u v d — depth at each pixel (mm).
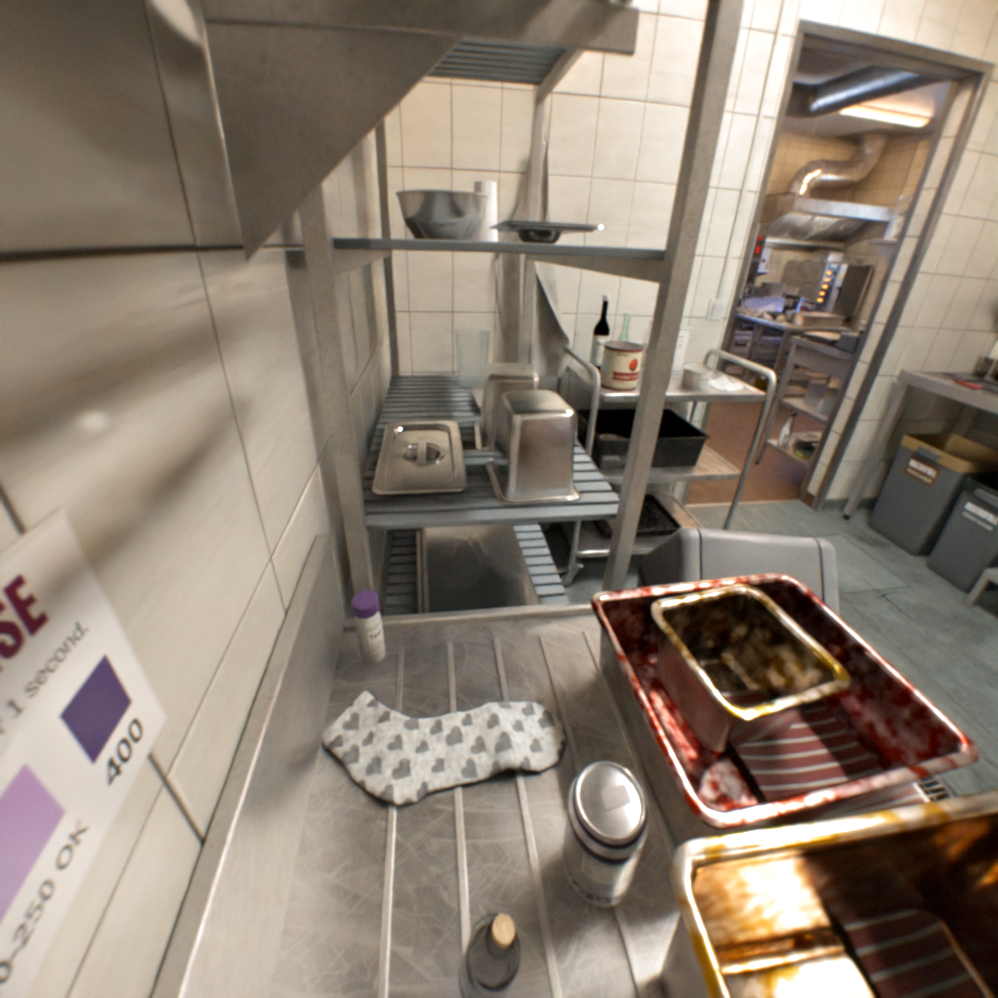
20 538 152
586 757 473
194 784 263
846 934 338
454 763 453
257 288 390
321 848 392
